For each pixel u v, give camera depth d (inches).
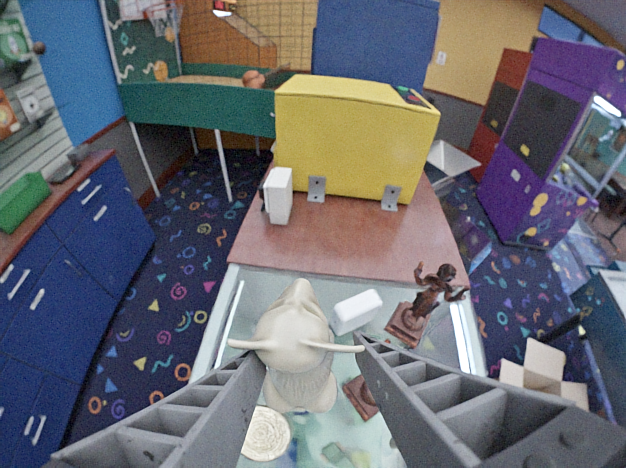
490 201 82.99
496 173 78.61
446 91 102.27
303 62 103.20
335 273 20.88
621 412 14.16
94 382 36.34
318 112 21.09
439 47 85.75
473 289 61.41
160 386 39.93
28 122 24.01
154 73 63.64
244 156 107.90
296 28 89.69
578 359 40.86
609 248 78.94
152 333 48.25
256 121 60.30
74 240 34.21
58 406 24.52
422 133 21.06
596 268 37.62
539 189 54.77
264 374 4.37
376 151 23.43
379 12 23.64
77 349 33.22
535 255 72.09
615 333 20.65
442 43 83.78
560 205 55.60
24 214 24.33
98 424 29.99
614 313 21.89
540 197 55.75
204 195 86.01
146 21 48.79
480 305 57.53
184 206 81.24
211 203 82.75
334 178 26.61
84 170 35.45
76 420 28.66
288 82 23.21
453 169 71.86
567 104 38.16
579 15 44.23
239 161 104.43
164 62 66.49
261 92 53.98
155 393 38.59
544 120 48.93
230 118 59.92
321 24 26.13
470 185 103.47
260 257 21.71
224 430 2.00
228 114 59.02
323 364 4.81
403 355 3.03
